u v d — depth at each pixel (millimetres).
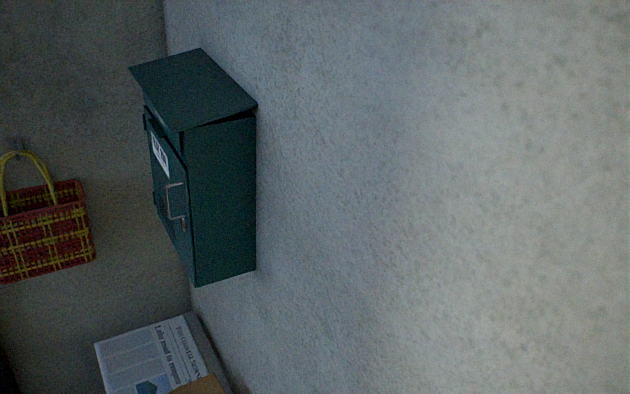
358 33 583
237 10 874
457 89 468
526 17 389
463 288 521
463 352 544
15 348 1581
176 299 1794
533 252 433
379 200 621
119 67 1307
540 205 416
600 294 386
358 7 572
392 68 543
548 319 434
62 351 1672
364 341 736
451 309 546
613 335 384
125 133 1403
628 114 338
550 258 419
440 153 507
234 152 922
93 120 1343
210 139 885
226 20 929
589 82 357
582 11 350
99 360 1537
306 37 688
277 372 1126
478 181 470
